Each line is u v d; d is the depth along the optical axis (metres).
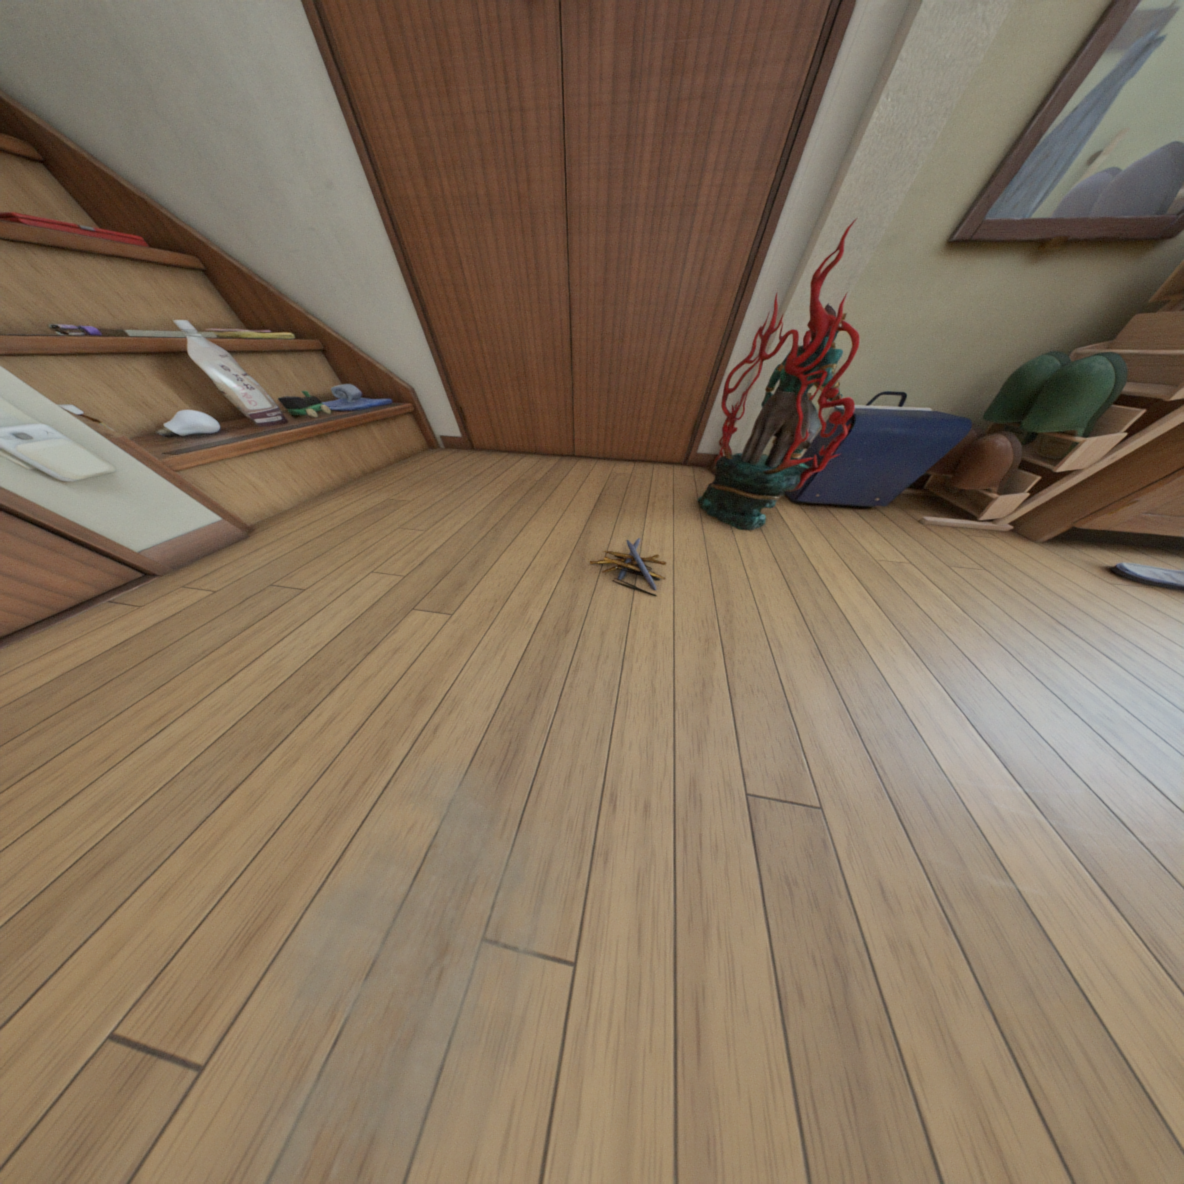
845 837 0.274
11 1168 0.159
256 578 0.546
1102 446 0.577
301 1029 0.193
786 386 0.538
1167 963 0.221
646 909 0.237
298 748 0.323
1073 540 0.722
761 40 0.470
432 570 0.576
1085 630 0.488
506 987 0.207
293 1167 0.161
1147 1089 0.183
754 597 0.535
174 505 0.546
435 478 0.954
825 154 0.545
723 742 0.338
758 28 0.464
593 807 0.288
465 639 0.446
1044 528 0.701
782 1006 0.203
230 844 0.262
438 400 1.058
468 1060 0.186
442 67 0.532
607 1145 0.167
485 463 1.080
